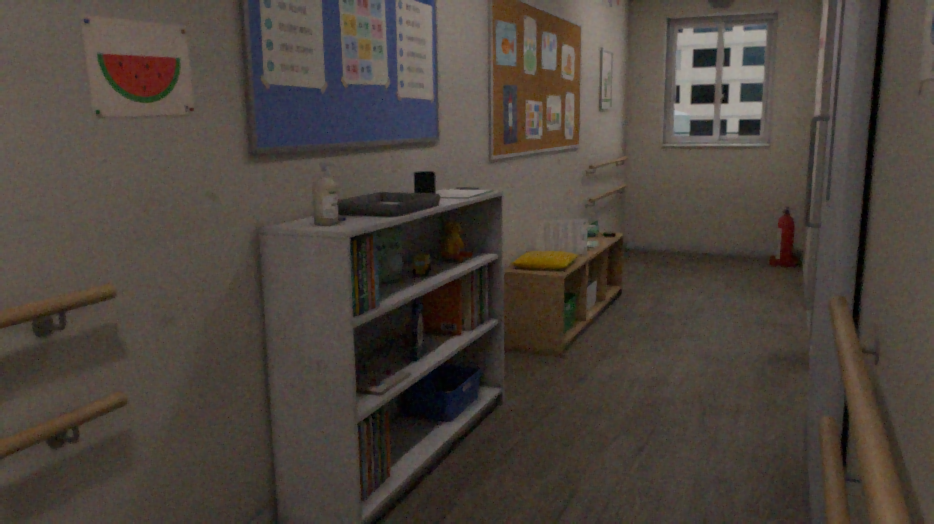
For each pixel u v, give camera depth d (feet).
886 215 4.265
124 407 5.645
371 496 7.538
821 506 5.620
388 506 7.789
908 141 3.655
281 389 7.109
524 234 14.084
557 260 12.824
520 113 13.324
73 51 5.054
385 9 8.749
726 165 21.282
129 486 5.737
